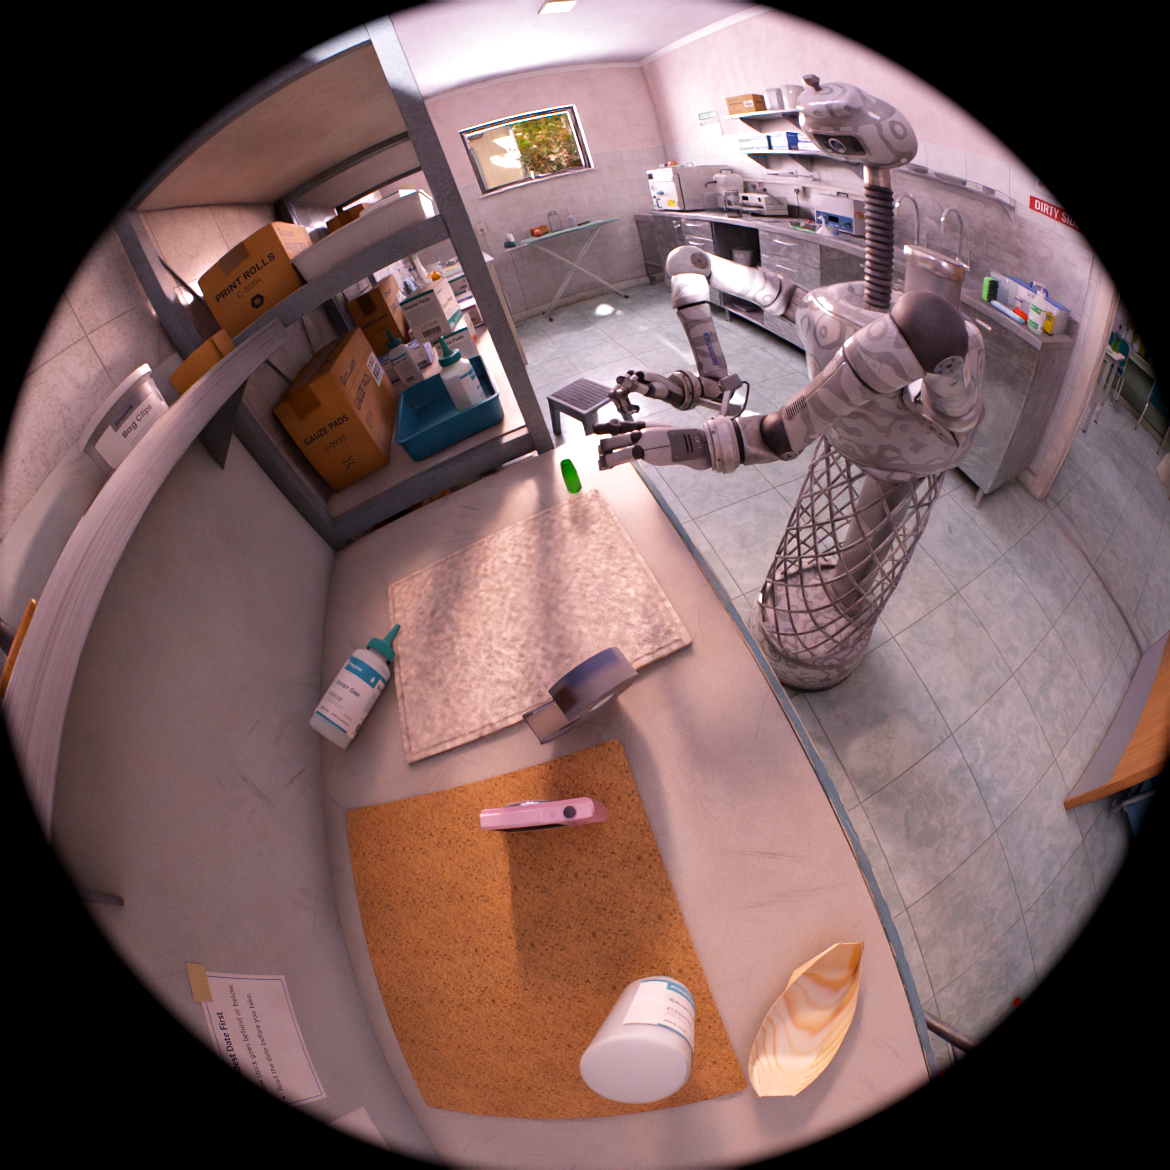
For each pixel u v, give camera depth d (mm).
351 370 630
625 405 540
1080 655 784
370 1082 133
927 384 276
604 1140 107
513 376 550
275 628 434
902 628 1153
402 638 496
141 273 172
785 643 1054
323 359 610
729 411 543
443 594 522
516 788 361
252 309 373
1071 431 836
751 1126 93
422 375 898
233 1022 83
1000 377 862
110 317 152
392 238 344
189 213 234
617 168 2587
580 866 306
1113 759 406
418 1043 197
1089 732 617
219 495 379
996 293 727
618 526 518
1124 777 293
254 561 428
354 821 364
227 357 244
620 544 501
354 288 1163
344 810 377
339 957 253
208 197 246
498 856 324
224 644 333
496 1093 157
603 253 3328
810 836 276
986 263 835
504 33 729
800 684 1104
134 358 217
